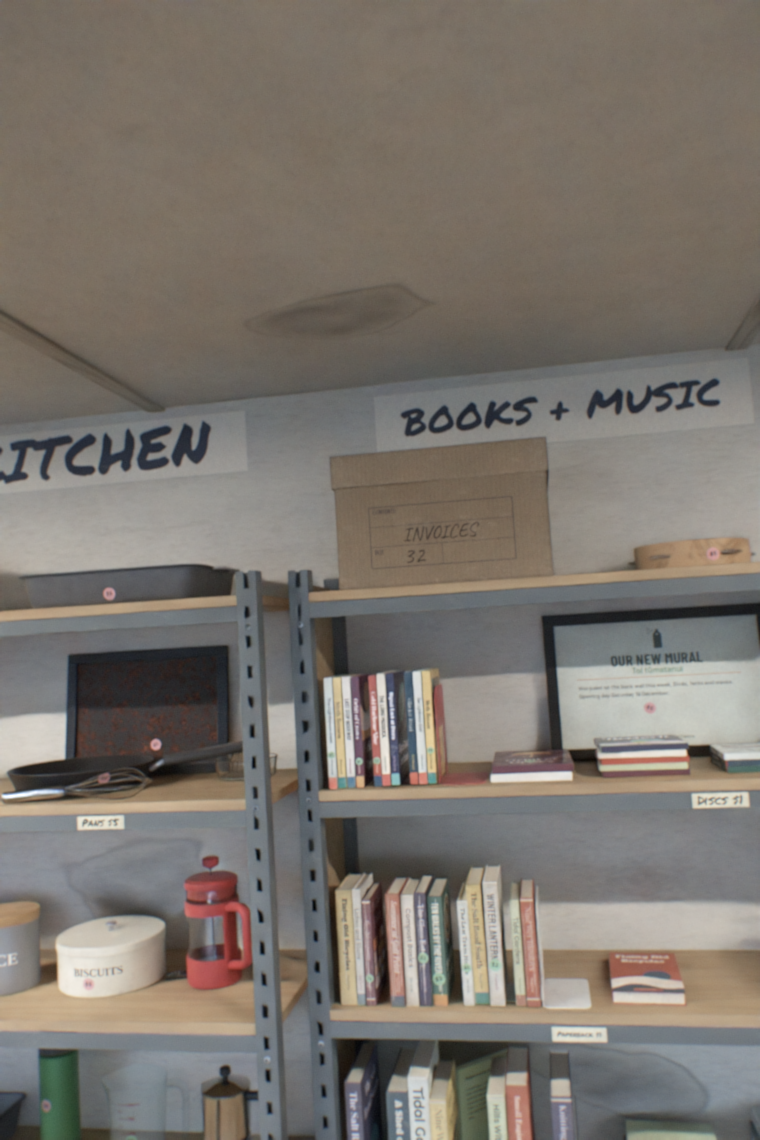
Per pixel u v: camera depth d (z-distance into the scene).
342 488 1.607
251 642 1.528
